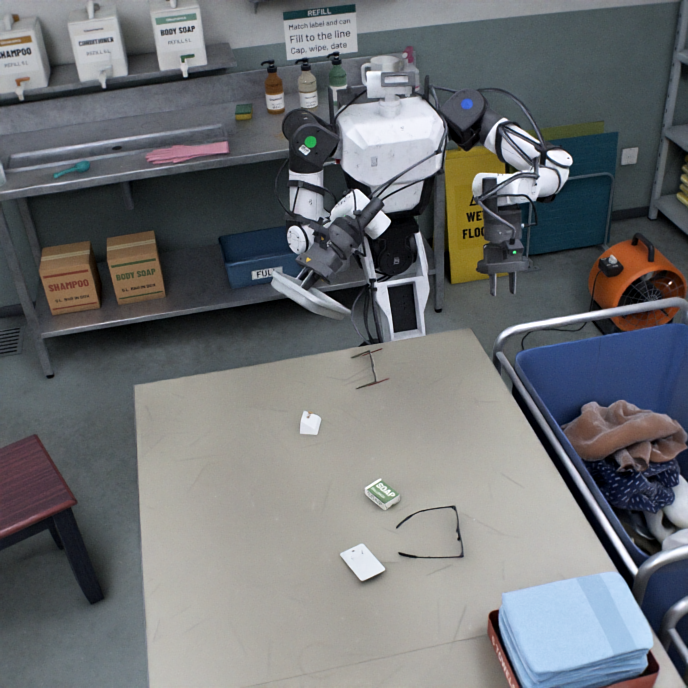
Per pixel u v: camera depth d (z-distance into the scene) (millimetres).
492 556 1630
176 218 3886
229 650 1494
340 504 1762
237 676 1451
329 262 2079
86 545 2828
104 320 3505
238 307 3938
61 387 3529
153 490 1823
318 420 1962
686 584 1705
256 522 1735
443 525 1701
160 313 3523
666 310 3550
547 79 3866
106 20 3071
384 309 2454
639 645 1327
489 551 1641
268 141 3237
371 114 2227
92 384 3534
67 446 3232
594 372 2294
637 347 2274
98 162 3179
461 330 2230
